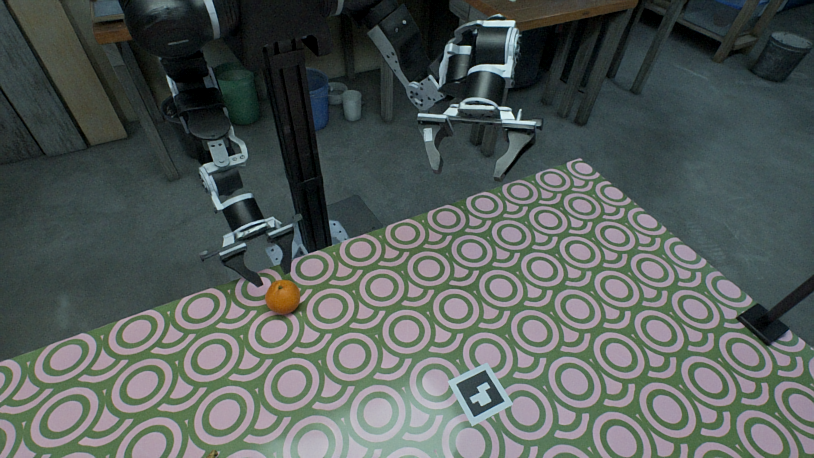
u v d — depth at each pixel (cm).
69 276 165.5
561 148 238.9
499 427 61.8
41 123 203.6
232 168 70.4
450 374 66.9
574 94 249.8
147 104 227.1
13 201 191.1
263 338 69.5
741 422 64.0
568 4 193.6
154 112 231.5
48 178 202.3
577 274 81.7
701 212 208.4
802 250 194.2
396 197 205.1
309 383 64.8
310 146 86.5
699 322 75.6
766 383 68.4
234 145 226.4
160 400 62.1
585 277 81.3
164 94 235.6
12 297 158.1
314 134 84.0
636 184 220.6
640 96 283.3
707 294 79.9
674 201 212.9
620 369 68.8
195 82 77.6
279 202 198.9
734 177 228.6
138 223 185.8
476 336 71.6
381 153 227.9
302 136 82.7
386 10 71.7
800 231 202.6
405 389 64.9
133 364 65.5
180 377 64.5
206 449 58.0
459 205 93.1
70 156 213.9
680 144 247.3
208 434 59.3
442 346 70.1
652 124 260.5
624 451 60.4
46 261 169.8
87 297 159.6
